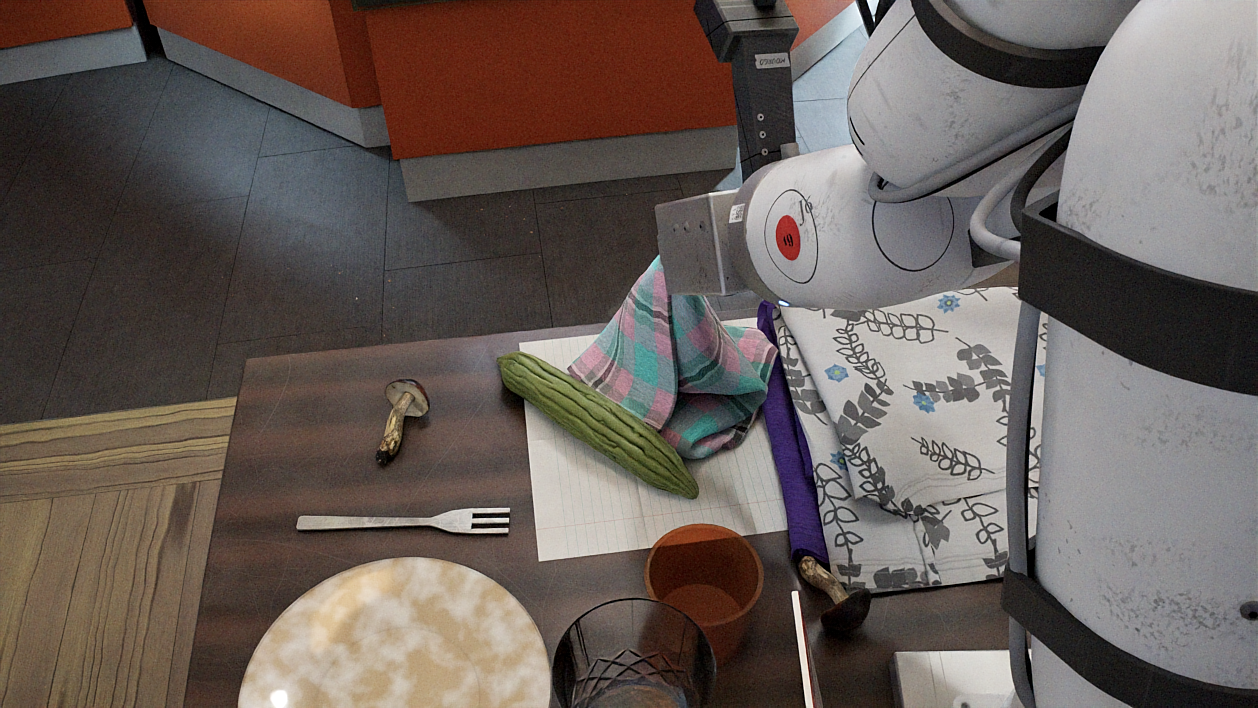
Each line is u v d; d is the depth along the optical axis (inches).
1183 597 8.30
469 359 30.61
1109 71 7.32
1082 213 7.77
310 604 23.66
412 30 73.81
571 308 75.50
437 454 27.92
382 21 72.86
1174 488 7.85
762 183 18.48
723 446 27.71
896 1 13.48
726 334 27.61
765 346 29.14
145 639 55.40
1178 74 6.61
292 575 25.04
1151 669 8.89
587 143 84.32
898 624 23.79
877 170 14.50
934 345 29.34
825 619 23.11
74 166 91.89
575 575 25.01
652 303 26.49
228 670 23.07
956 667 22.14
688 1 75.68
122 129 96.47
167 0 97.61
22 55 103.35
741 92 19.73
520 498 26.78
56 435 66.87
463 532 25.81
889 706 22.25
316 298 76.87
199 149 93.07
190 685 22.75
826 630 23.74
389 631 23.65
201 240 82.63
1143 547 8.39
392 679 22.73
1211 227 6.67
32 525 61.21
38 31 101.04
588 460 27.68
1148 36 6.92
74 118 98.63
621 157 85.90
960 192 14.14
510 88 78.82
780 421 27.79
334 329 74.29
